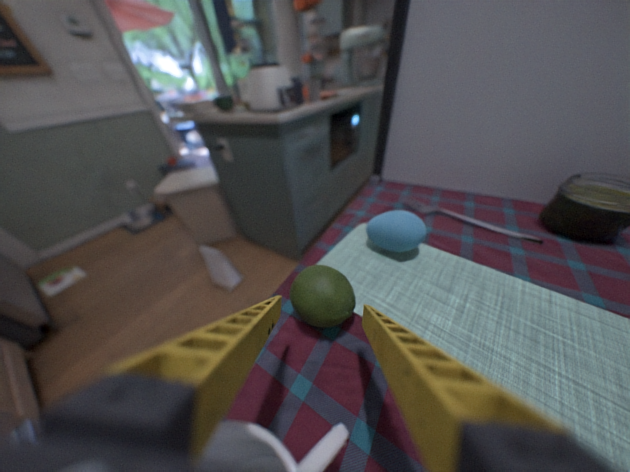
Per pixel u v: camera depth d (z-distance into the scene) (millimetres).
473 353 178
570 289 218
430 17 291
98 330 1123
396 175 453
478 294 222
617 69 238
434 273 249
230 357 69
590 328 185
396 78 347
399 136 403
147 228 1935
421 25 300
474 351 179
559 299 209
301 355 190
